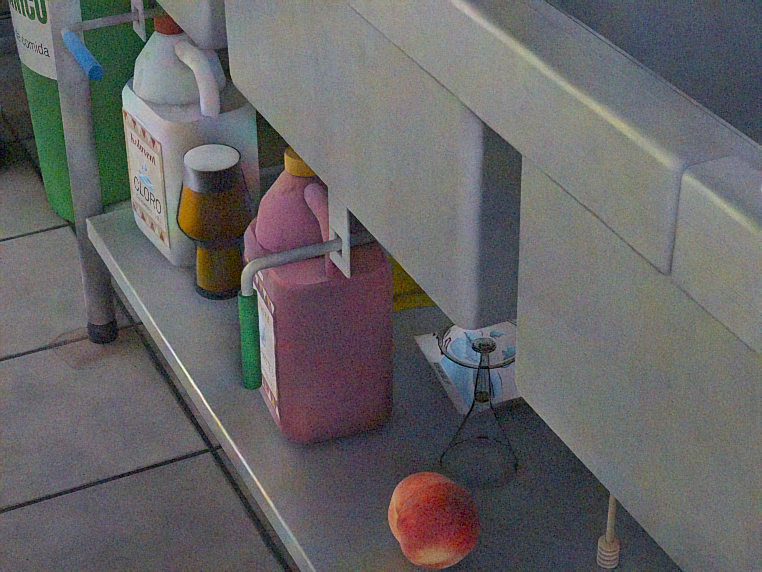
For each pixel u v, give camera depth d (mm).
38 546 1836
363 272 1577
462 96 876
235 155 1819
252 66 1370
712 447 844
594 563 1519
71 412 2046
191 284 1928
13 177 2559
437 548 1466
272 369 1644
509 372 1702
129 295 1939
